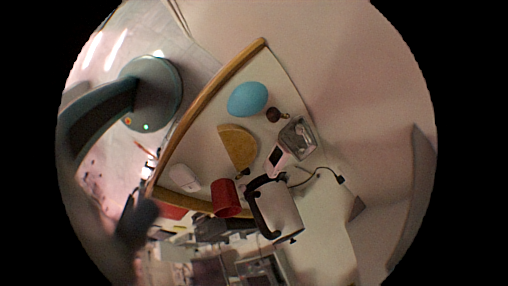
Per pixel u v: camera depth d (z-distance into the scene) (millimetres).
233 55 369
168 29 404
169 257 609
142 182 595
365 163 164
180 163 262
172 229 525
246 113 185
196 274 540
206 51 622
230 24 157
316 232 439
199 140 245
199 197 373
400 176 58
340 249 294
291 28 86
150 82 452
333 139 267
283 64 189
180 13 168
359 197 315
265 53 172
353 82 82
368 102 79
